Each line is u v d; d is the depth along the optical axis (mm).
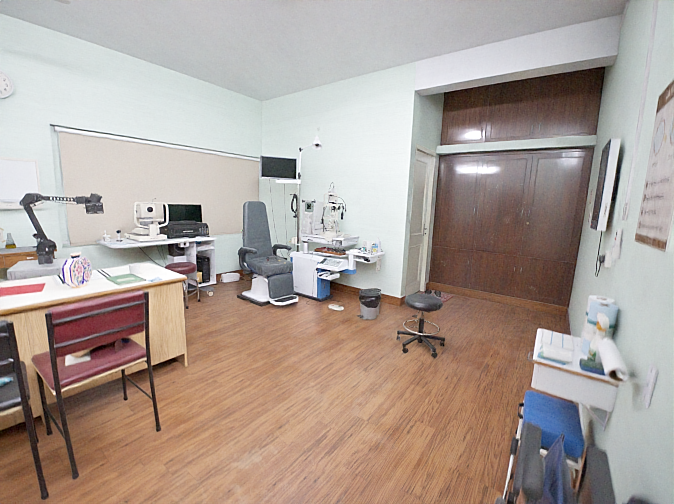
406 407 1975
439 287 4703
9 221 2846
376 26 2789
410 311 3779
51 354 1246
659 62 1199
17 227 2900
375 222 4041
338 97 4163
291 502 1307
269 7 2551
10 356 1132
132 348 1640
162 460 1487
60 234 3188
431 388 2191
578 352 1389
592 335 1334
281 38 3058
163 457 1506
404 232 3805
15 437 1554
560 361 1276
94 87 3252
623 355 1161
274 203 5200
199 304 3752
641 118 1385
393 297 3990
